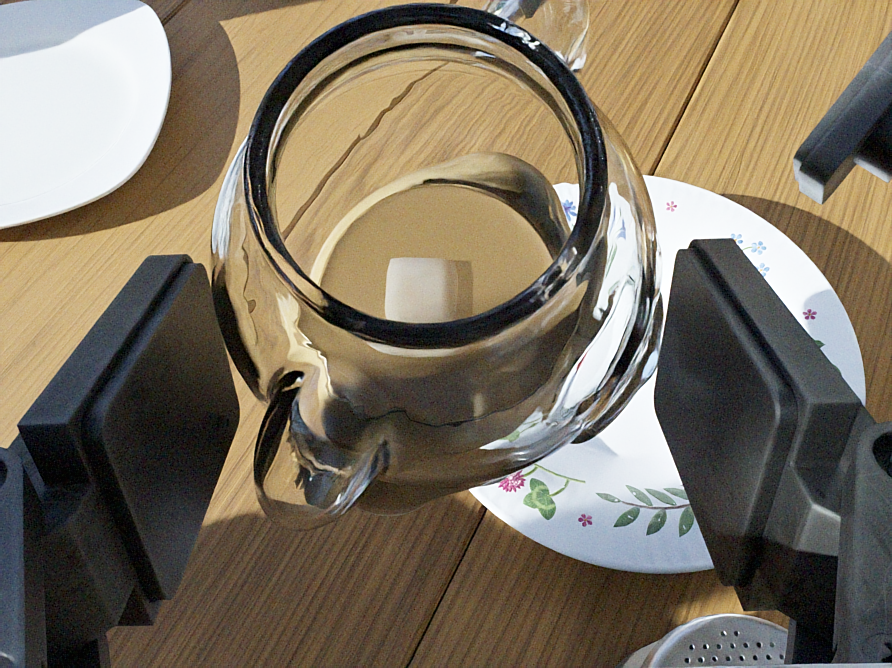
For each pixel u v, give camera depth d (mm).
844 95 112
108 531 76
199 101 477
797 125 452
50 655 72
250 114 470
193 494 95
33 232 427
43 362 384
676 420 103
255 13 520
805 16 502
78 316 397
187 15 522
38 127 461
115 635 315
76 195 414
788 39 491
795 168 127
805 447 70
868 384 364
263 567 328
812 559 70
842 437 70
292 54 497
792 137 447
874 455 68
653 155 443
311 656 309
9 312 400
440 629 313
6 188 436
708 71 478
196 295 98
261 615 318
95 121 462
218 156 453
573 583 321
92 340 81
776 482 75
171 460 88
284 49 500
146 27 485
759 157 440
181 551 90
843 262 400
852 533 58
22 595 55
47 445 70
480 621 314
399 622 315
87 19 497
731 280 88
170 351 89
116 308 87
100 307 400
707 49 488
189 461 94
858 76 111
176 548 89
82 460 71
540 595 319
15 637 51
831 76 473
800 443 70
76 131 458
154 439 83
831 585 70
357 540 333
